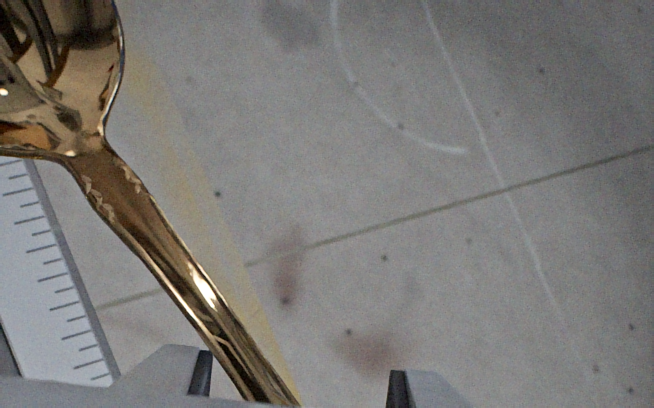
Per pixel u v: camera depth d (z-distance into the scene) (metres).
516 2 1.767
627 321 1.688
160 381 0.168
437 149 1.644
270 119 1.557
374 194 1.586
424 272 1.584
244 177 1.520
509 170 1.681
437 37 1.695
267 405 0.106
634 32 1.841
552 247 1.673
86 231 1.422
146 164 1.474
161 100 1.505
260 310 1.479
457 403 0.171
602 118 1.770
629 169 1.764
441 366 1.555
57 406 0.102
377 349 1.527
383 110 1.627
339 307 1.522
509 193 1.670
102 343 0.416
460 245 1.616
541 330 1.629
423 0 1.703
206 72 1.540
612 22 1.829
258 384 0.181
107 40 0.205
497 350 1.594
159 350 0.186
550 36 1.775
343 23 1.641
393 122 1.628
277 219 1.522
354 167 1.586
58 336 0.409
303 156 1.561
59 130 0.201
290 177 1.545
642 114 1.802
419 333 1.556
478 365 1.577
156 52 1.520
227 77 1.549
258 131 1.546
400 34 1.672
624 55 1.820
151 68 1.511
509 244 1.647
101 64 0.205
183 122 1.508
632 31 1.840
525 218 1.669
